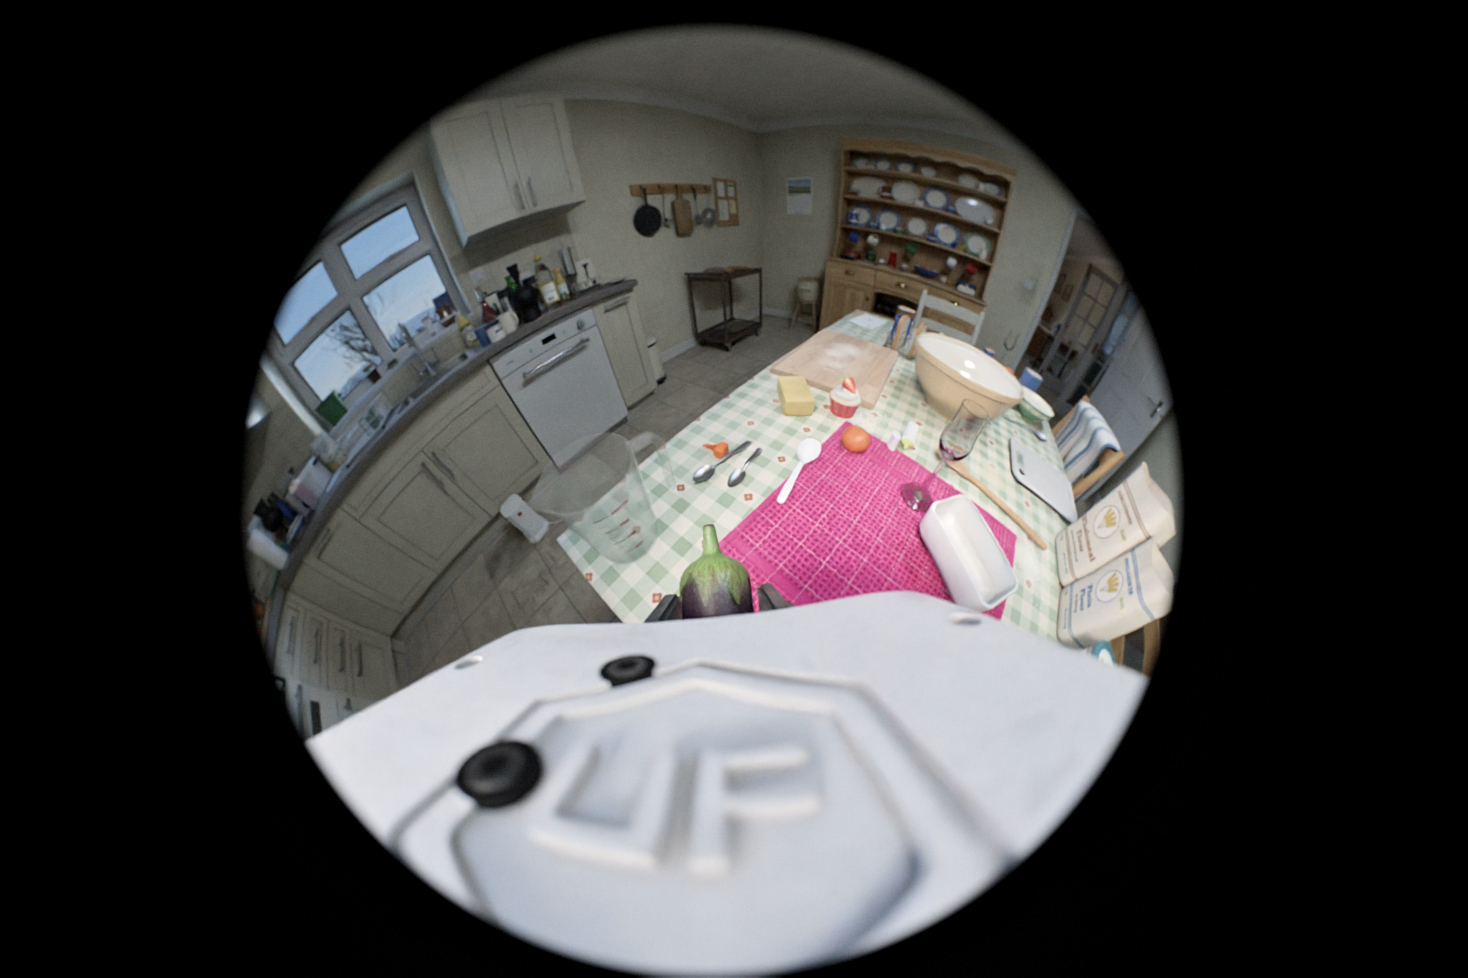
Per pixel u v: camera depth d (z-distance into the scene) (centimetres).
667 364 233.3
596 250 131.0
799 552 34.0
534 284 88.5
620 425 179.8
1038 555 26.4
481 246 78.1
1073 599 17.6
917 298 151.3
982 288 119.5
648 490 43.3
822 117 83.6
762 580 32.4
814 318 245.7
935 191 89.6
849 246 181.0
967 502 27.4
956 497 27.2
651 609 31.8
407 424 68.7
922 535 29.5
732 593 10.2
